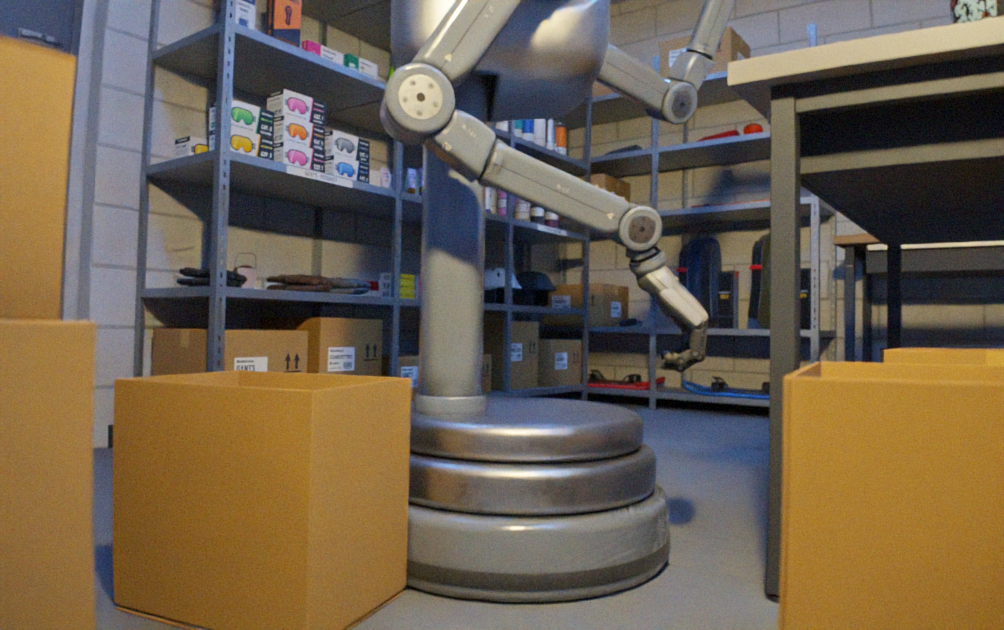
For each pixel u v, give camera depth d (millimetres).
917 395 579
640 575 1234
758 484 2103
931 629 562
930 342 3611
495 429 1214
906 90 1090
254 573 977
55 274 574
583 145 4875
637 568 1223
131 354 2561
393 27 1336
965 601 551
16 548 538
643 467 1299
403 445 1190
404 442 1193
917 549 572
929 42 1031
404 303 2968
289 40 2652
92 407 593
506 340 3581
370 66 2981
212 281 2286
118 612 1063
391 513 1153
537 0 1324
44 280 567
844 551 599
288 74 2735
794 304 1176
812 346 3535
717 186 4315
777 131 1203
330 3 3068
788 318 1180
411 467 1249
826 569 605
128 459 1070
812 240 3556
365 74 2958
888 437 588
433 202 1344
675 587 1246
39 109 562
